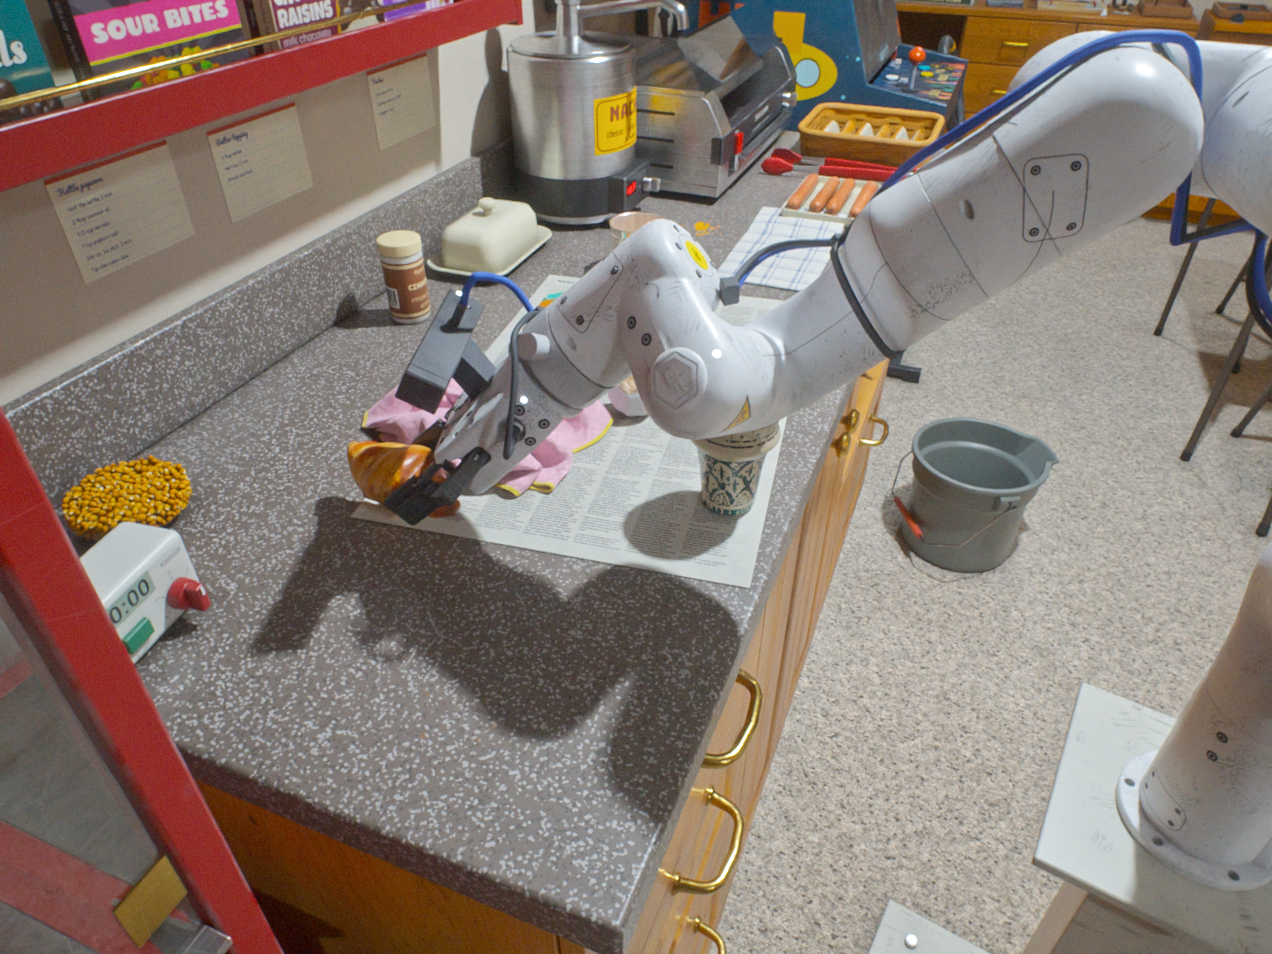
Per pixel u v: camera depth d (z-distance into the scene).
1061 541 2.115
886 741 1.647
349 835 0.534
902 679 1.768
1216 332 3.005
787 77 1.626
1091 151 0.422
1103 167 0.423
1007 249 0.454
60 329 0.743
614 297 0.564
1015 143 0.439
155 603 0.619
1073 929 0.815
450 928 0.567
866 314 0.557
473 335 1.022
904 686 1.754
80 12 0.601
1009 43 3.597
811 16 1.736
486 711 0.585
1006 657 1.816
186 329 0.841
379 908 0.597
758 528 0.738
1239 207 0.473
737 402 0.530
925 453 2.086
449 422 0.666
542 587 0.681
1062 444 2.451
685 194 1.422
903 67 2.052
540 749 0.561
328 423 0.869
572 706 0.589
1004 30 3.607
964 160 0.456
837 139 1.487
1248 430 2.511
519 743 0.565
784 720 1.521
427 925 0.580
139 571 0.600
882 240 0.475
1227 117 0.481
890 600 1.950
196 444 0.839
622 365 0.592
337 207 1.026
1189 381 2.735
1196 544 2.107
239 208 0.890
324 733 0.571
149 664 0.617
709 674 0.612
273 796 0.545
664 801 0.531
